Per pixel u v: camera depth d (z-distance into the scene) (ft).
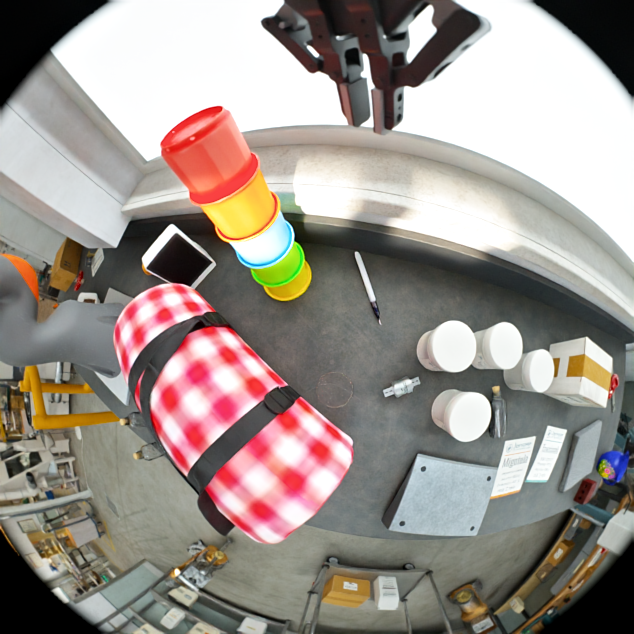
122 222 1.366
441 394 1.131
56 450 3.648
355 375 1.248
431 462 1.013
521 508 0.773
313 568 3.026
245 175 0.528
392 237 1.152
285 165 1.033
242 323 1.415
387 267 1.365
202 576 1.909
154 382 0.661
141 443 4.327
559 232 0.726
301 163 1.020
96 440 4.570
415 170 0.918
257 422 0.677
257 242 0.800
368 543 3.118
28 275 0.522
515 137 0.547
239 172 0.502
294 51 0.201
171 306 0.877
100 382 1.531
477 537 2.602
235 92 0.724
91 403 4.921
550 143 0.422
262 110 0.871
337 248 1.441
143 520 3.677
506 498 0.849
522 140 0.534
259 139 1.057
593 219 0.569
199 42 0.323
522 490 0.829
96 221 1.082
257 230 0.744
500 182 0.842
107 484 4.111
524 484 0.841
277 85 0.690
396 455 1.103
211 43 0.352
